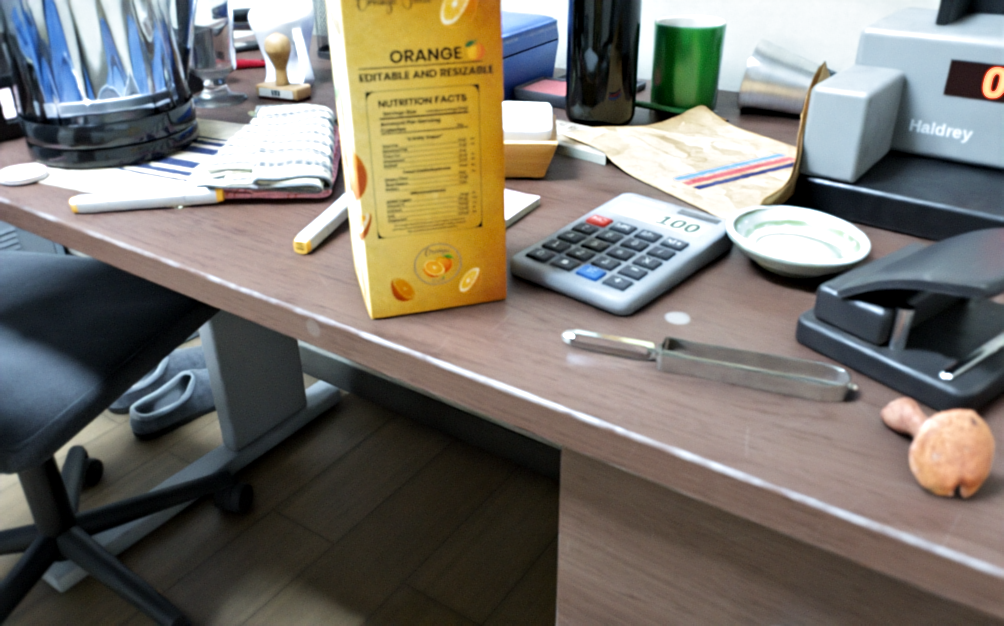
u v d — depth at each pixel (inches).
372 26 16.87
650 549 17.91
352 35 16.84
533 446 58.00
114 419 64.94
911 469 14.26
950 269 16.12
